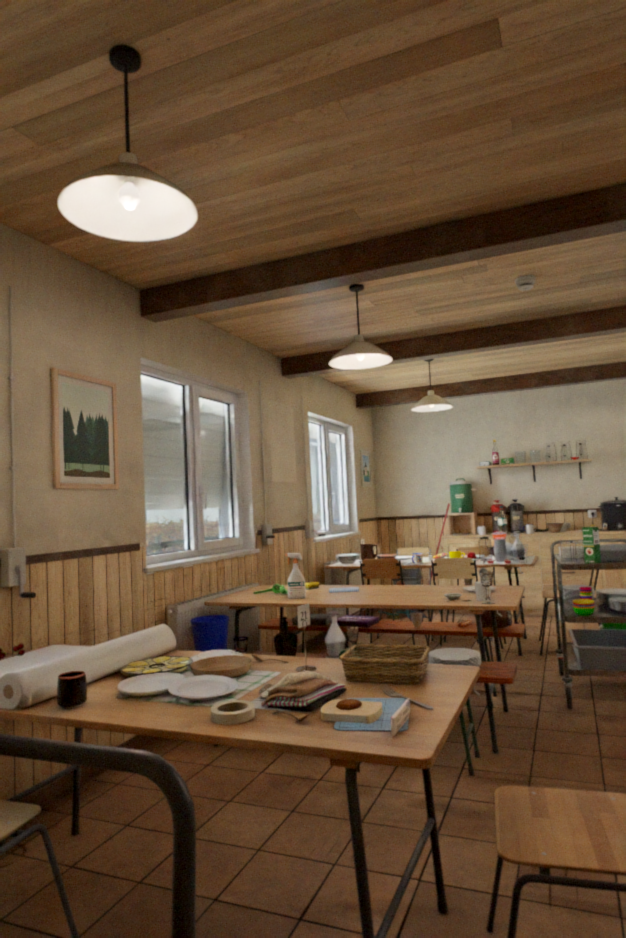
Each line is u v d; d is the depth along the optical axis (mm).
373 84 1940
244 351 4758
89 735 2993
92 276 3239
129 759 690
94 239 2920
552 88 2000
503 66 1888
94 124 2070
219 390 4553
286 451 5350
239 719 1527
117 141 2170
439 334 4845
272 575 4934
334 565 5574
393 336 4854
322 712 1514
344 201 2673
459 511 7019
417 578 7207
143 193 1822
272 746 1393
